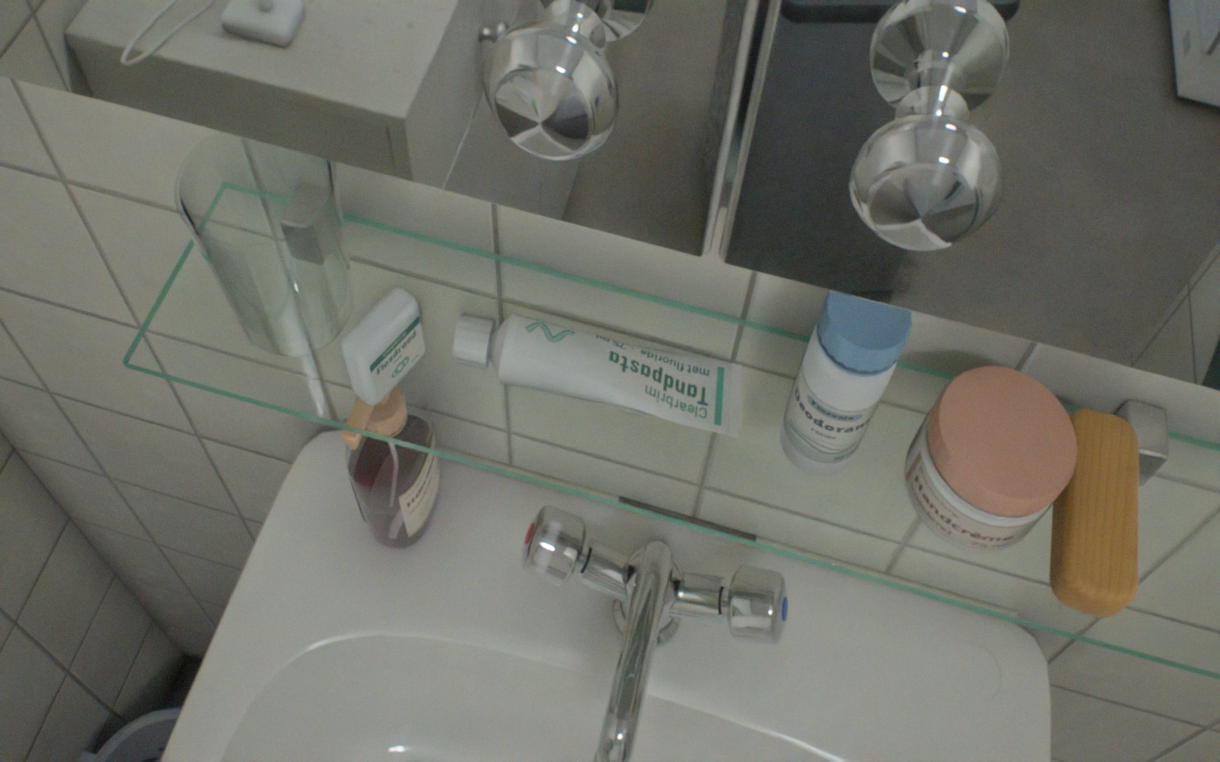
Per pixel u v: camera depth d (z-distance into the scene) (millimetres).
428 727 812
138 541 1176
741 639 669
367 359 491
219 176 602
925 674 725
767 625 656
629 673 577
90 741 1323
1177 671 756
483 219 567
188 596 1294
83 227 685
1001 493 457
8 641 1106
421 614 727
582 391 515
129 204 649
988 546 490
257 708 704
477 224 572
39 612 1153
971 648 736
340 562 743
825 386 460
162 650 1473
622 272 570
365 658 744
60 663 1217
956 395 482
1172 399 531
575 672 717
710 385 533
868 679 721
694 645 726
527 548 679
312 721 765
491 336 525
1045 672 730
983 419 476
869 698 714
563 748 806
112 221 670
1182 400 530
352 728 796
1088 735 886
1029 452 468
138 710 1438
